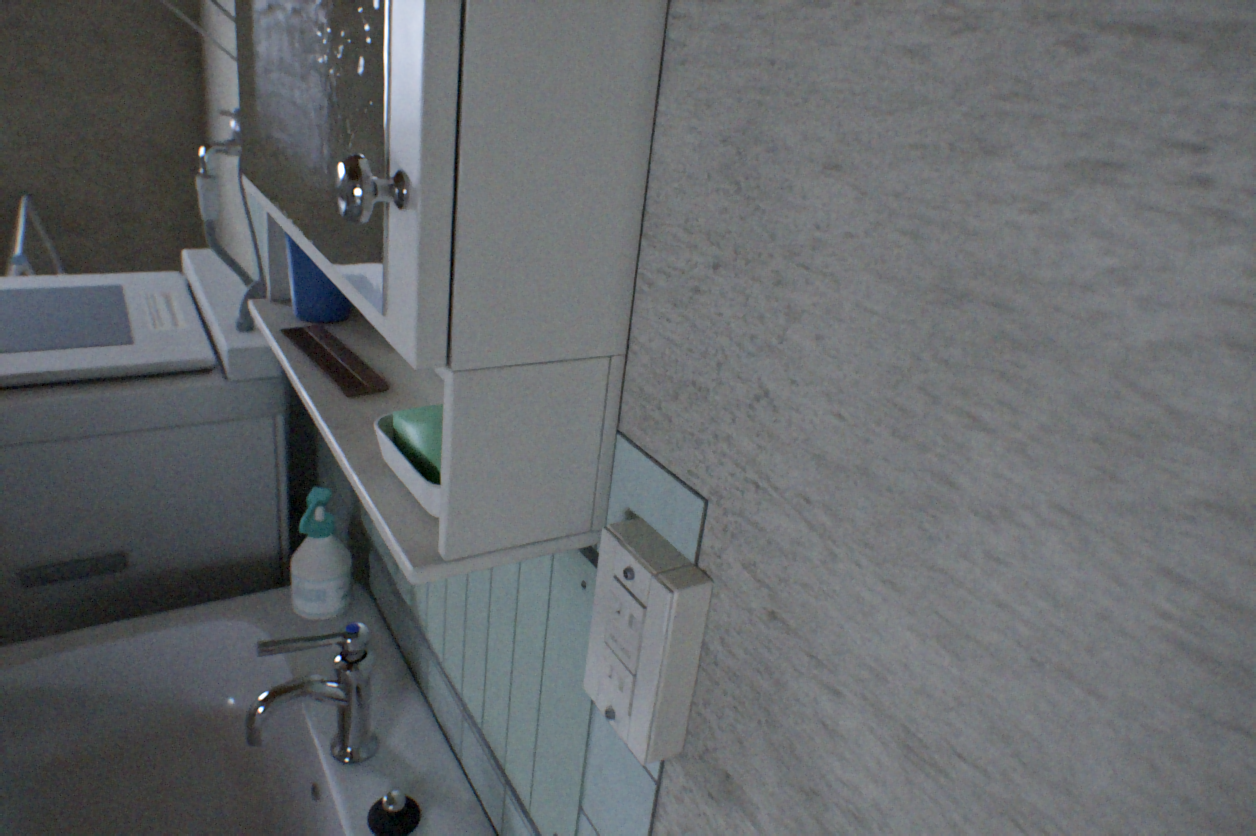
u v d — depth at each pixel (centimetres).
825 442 37.1
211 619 101.5
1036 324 28.1
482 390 46.1
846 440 36.0
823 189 35.7
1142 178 24.8
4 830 86.7
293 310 86.3
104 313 126.4
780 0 36.6
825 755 39.1
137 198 208.4
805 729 40.1
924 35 30.6
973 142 29.4
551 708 64.1
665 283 46.3
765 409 40.3
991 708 31.1
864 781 37.1
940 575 32.5
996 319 29.3
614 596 48.6
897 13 31.5
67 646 94.5
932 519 32.6
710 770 47.3
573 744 61.4
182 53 201.9
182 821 90.9
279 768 96.3
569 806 63.2
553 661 62.9
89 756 95.6
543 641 64.1
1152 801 26.3
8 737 91.3
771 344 39.5
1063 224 26.9
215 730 101.4
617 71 43.1
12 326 117.8
